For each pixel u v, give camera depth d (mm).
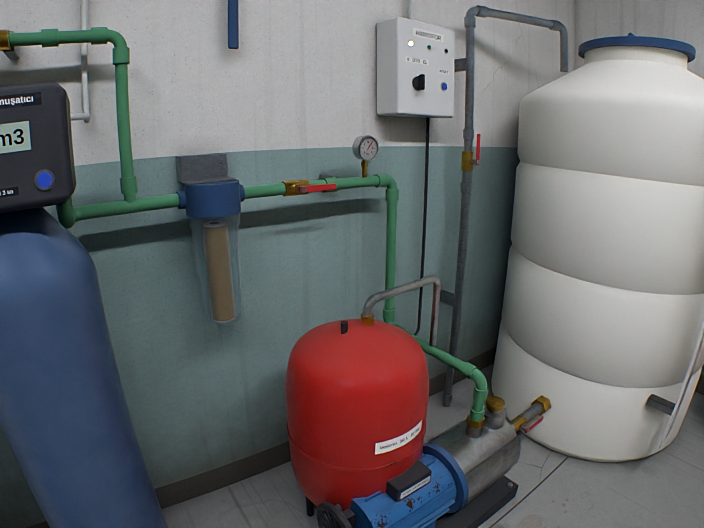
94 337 619
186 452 1178
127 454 689
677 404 1047
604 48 1211
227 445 1259
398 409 897
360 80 1218
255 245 1158
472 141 1416
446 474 1024
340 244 1323
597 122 1083
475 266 1759
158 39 875
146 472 770
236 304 1167
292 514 1188
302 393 928
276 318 1254
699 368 1188
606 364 1207
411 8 1212
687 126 930
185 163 947
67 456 578
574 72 1284
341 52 1158
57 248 566
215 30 945
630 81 1038
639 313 1120
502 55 1561
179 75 928
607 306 1172
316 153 1196
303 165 1182
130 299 991
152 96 905
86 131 840
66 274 563
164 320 1055
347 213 1310
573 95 1134
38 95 464
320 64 1131
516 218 1529
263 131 1089
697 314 1080
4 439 852
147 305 1020
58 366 553
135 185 846
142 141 920
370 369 900
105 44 809
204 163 973
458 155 1538
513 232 1568
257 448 1330
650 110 967
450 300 1614
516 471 1324
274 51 1046
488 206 1716
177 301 1065
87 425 601
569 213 1223
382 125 1305
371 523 883
